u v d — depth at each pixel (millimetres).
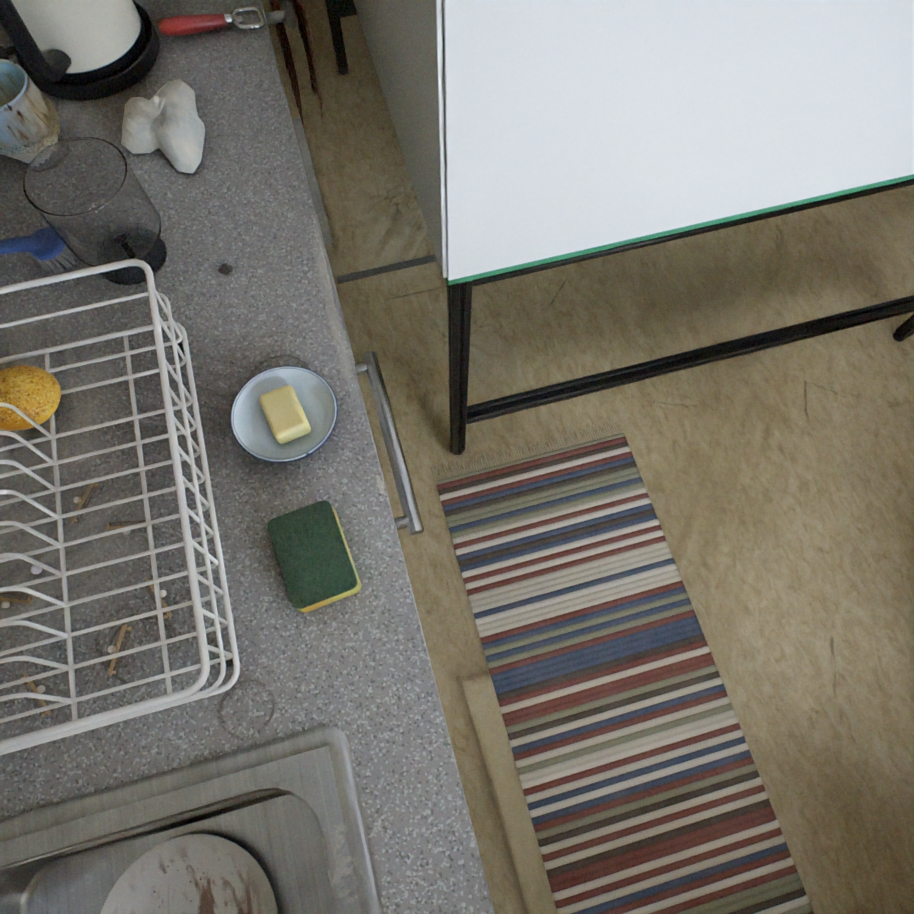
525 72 659
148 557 669
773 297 1851
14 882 690
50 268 787
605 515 1623
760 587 1571
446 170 755
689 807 1404
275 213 817
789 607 1556
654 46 672
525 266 978
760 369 1772
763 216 1047
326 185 1975
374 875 573
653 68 698
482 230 866
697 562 1591
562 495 1640
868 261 1895
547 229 901
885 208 1960
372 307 1830
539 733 1452
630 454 1680
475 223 850
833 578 1580
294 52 2162
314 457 707
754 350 1570
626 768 1429
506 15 598
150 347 725
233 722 616
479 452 1684
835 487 1659
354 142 2033
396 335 1800
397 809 592
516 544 1597
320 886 717
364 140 2036
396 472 930
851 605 1558
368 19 1019
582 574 1573
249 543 674
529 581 1566
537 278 1867
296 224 812
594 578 1570
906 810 1410
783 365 1777
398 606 654
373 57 1076
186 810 589
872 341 1804
